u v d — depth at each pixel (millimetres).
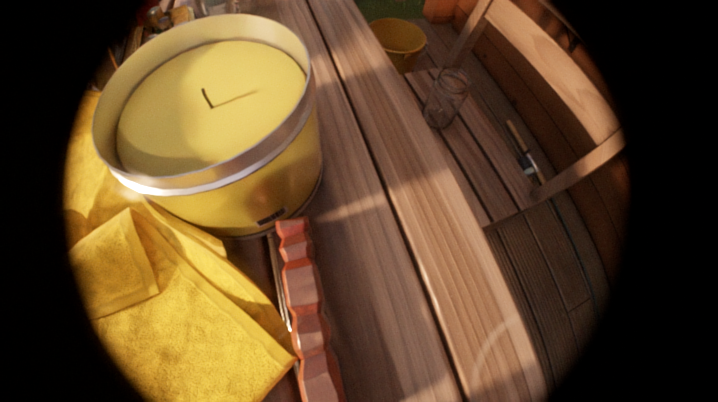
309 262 108
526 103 1120
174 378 94
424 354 117
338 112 177
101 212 129
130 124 100
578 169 382
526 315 795
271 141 84
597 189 862
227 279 119
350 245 138
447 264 135
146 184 78
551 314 795
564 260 877
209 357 102
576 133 906
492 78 1279
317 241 138
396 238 140
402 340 119
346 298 127
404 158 163
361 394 109
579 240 914
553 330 772
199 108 108
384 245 139
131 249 111
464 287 130
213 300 116
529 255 884
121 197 136
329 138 167
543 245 902
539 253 888
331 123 173
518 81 1128
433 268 134
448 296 128
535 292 828
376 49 208
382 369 114
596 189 869
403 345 118
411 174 158
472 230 144
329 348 100
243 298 119
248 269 131
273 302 127
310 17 227
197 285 119
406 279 131
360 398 108
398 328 121
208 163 93
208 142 97
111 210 132
